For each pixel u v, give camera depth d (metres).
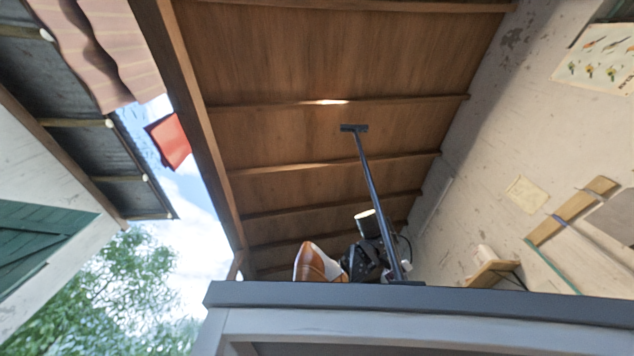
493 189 1.896
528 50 1.660
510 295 0.323
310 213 2.926
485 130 2.007
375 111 2.165
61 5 0.751
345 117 2.127
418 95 2.162
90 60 0.843
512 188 1.720
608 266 1.205
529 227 1.589
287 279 3.940
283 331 0.287
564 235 1.385
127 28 0.936
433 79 2.097
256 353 0.458
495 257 1.748
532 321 0.306
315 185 2.616
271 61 1.669
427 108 2.293
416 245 3.240
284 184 2.488
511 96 1.768
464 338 0.287
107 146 2.754
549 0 1.553
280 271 3.516
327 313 0.305
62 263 2.666
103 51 0.889
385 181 2.875
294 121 2.025
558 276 1.416
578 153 1.331
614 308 0.317
